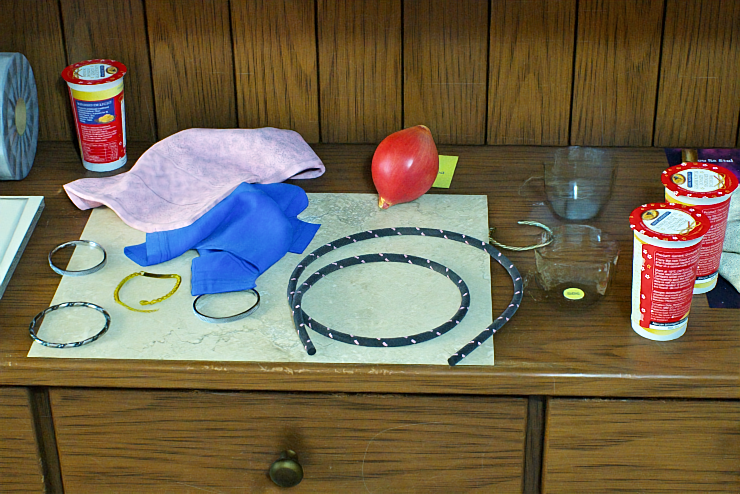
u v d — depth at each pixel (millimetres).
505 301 1353
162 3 1572
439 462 1344
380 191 1502
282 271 1402
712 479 1338
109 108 1559
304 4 1564
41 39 1600
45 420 1368
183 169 1521
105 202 1468
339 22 1573
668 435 1315
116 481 1375
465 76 1598
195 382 1275
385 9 1563
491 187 1552
